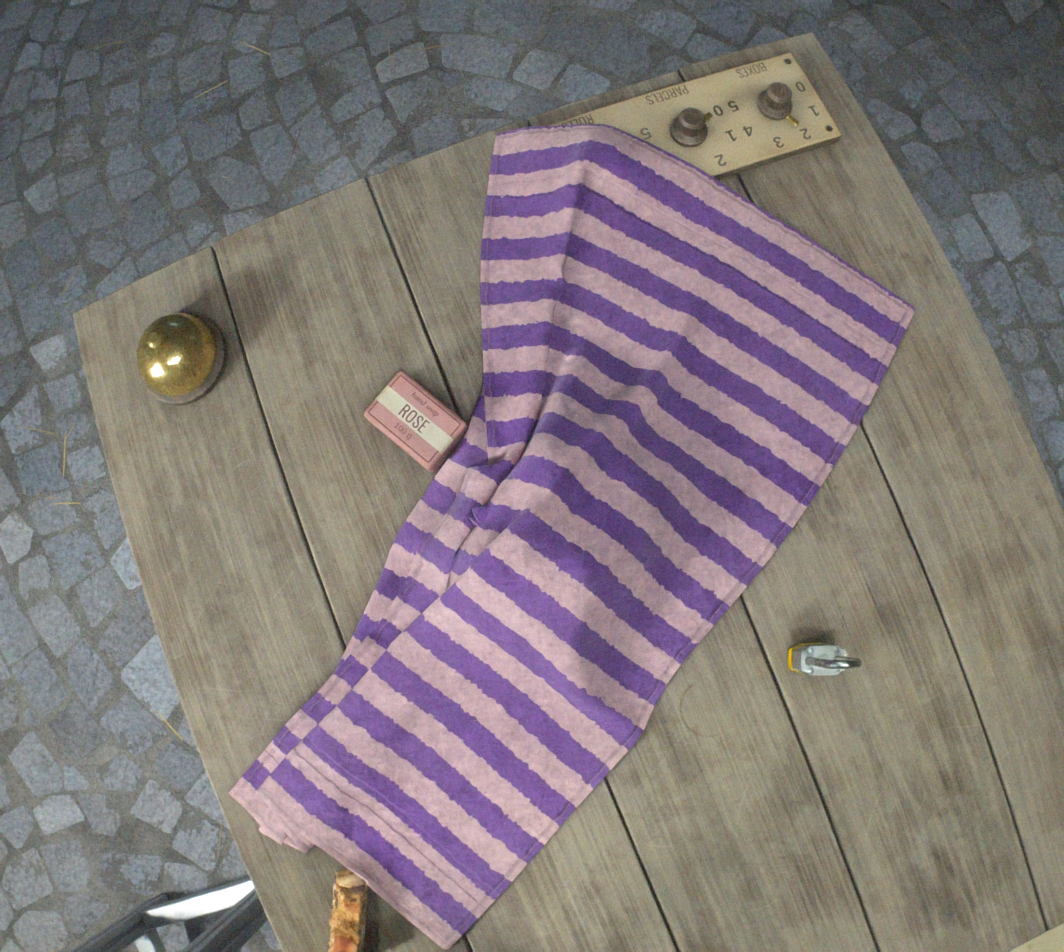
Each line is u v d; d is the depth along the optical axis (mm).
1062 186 1592
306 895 665
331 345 739
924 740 676
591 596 645
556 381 721
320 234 756
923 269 742
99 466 1527
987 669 684
